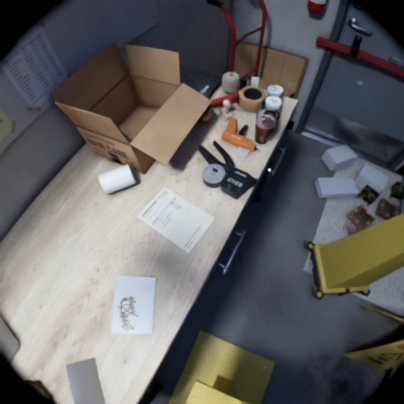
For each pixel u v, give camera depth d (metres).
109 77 0.760
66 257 0.663
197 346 1.287
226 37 1.558
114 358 0.533
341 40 1.282
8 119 0.566
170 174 0.787
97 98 0.749
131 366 0.524
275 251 1.545
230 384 1.117
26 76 0.556
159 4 0.880
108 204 0.743
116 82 0.794
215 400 0.582
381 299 1.349
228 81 0.914
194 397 0.588
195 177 0.777
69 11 0.559
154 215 0.715
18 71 0.526
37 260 0.661
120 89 0.826
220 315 1.375
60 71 0.646
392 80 1.298
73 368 0.454
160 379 1.218
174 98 0.736
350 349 1.232
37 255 0.668
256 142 0.838
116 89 0.808
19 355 0.528
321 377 1.175
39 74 0.589
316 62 1.452
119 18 0.735
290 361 1.231
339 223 1.613
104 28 0.705
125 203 0.741
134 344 0.548
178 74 0.743
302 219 1.645
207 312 1.386
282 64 1.555
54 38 0.572
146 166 0.778
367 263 0.949
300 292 1.412
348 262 1.087
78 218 0.723
